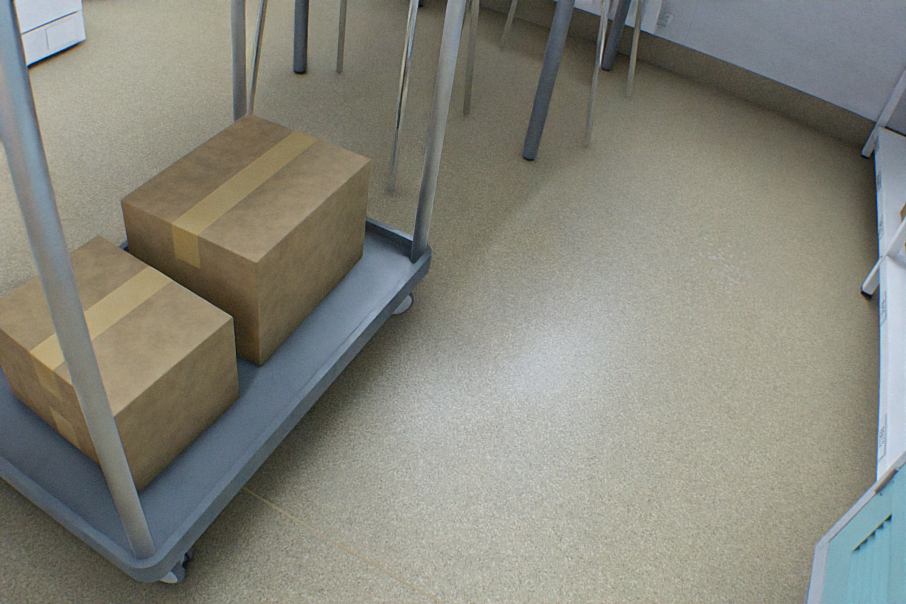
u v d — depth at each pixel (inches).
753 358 53.45
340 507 39.86
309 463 41.70
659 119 81.07
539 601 37.17
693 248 62.98
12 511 36.25
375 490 40.99
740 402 49.85
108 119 65.96
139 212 37.83
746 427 48.16
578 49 92.98
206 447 36.55
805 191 74.21
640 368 51.07
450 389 47.35
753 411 49.36
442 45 39.19
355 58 81.65
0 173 57.81
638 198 67.70
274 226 38.02
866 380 53.33
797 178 76.09
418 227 47.49
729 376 51.66
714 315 56.56
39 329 32.54
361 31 87.67
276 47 81.44
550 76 63.62
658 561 39.75
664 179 71.10
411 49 55.29
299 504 39.62
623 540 40.55
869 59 79.31
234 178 40.71
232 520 38.24
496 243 59.44
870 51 78.75
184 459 35.81
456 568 38.04
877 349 56.34
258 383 40.14
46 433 35.51
